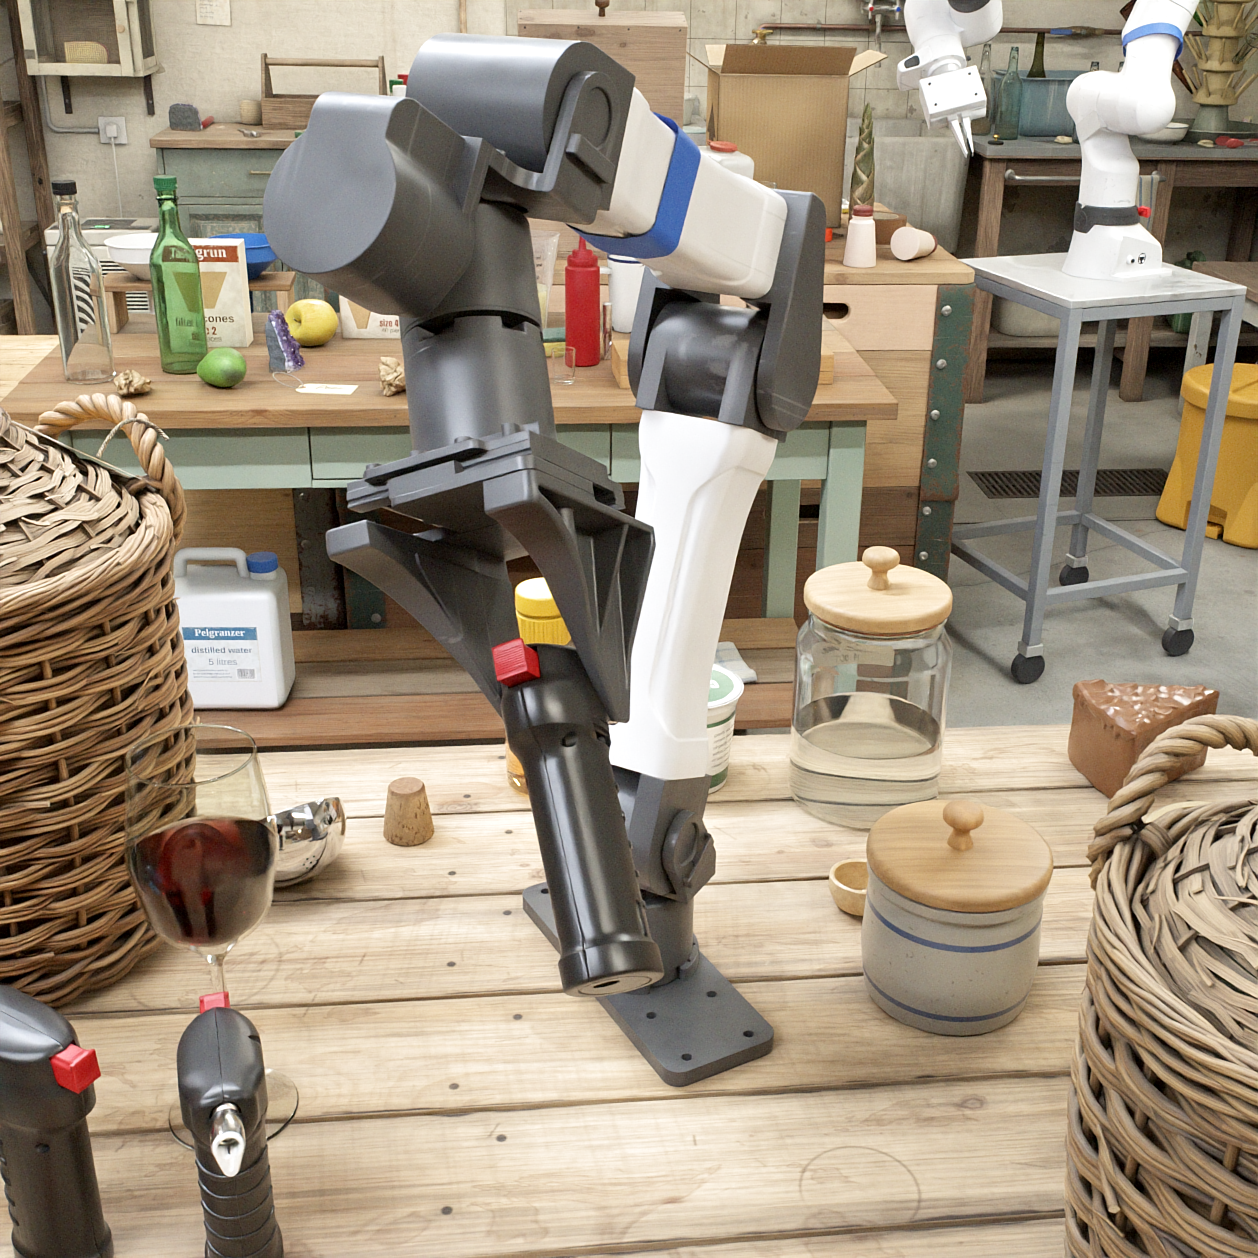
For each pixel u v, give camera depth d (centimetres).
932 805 91.9
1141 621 355.0
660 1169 77.9
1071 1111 64.3
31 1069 65.3
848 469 236.1
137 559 82.1
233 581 250.1
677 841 83.2
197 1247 72.6
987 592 368.5
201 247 242.4
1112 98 295.8
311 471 227.6
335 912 97.4
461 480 55.1
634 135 65.4
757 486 86.1
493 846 104.8
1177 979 57.0
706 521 82.6
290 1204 75.2
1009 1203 76.4
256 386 228.6
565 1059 85.3
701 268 76.6
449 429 58.4
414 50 506.1
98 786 83.2
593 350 242.4
